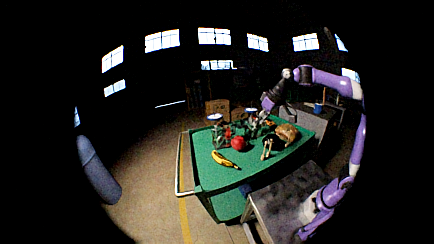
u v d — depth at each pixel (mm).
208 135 703
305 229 78
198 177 367
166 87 7946
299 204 222
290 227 152
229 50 8196
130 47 4737
